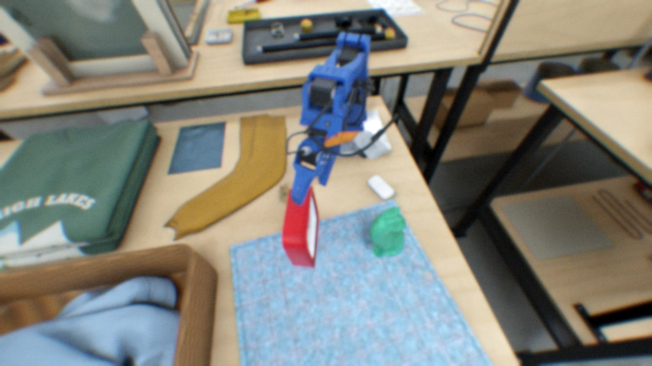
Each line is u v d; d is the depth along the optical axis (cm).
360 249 47.5
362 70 46.3
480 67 86.3
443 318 40.2
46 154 57.2
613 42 88.2
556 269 96.2
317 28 89.2
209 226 51.6
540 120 79.9
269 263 46.2
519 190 146.4
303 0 107.6
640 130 60.3
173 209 54.2
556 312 88.9
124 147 57.9
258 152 62.9
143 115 206.7
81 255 46.8
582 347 77.5
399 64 73.5
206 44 84.1
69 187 51.3
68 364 29.1
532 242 102.8
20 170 54.1
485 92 141.1
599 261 97.7
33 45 61.2
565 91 70.6
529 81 159.5
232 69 73.8
